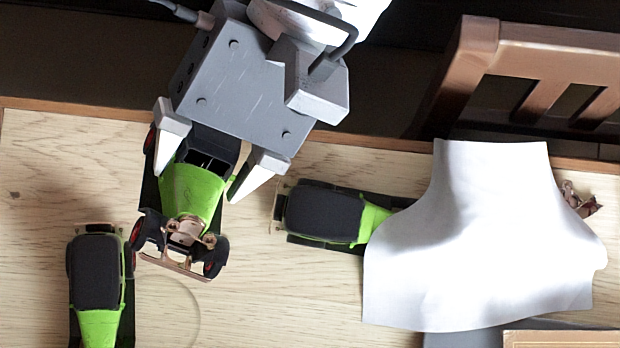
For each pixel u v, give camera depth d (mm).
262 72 845
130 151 1242
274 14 810
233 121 860
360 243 1225
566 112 1933
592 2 1716
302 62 768
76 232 1208
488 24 1052
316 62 757
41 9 1940
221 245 874
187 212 864
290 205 1184
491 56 1065
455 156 1135
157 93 1931
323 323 1230
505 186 1128
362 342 1229
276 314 1231
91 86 1931
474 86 1158
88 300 1173
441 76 1167
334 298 1232
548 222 1135
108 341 1187
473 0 1715
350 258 1235
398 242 1177
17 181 1239
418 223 1178
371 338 1230
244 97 852
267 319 1230
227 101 851
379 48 1938
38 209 1237
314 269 1234
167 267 862
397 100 1932
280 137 873
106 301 1173
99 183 1239
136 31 1938
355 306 1232
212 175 896
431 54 1938
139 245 860
